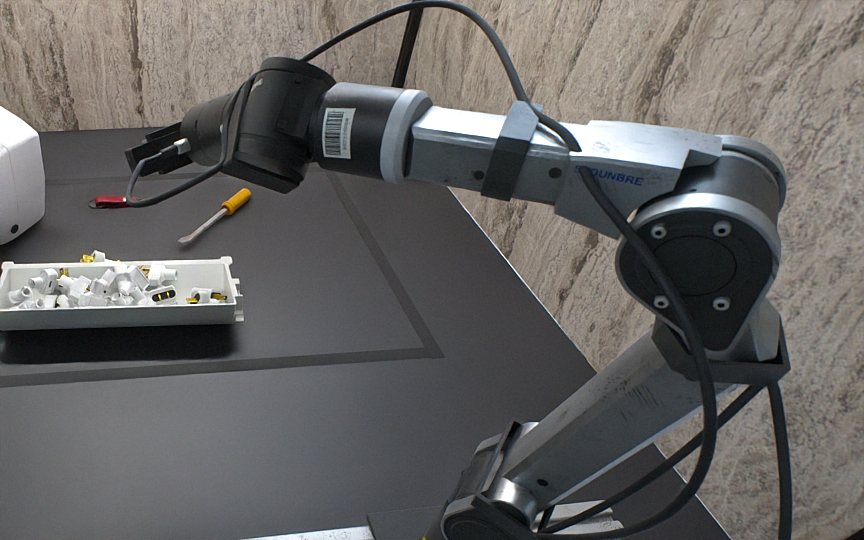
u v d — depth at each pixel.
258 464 0.743
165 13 1.219
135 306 0.839
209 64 1.298
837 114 0.554
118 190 1.184
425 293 0.977
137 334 0.901
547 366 0.867
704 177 0.309
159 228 1.095
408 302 0.960
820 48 0.564
